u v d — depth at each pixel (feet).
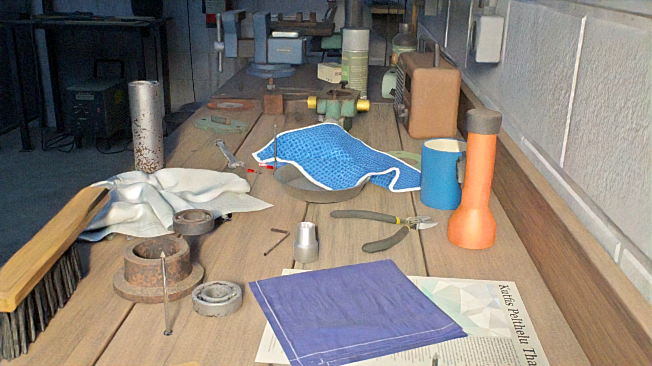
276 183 3.426
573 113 2.493
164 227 2.771
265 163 3.636
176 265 2.244
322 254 2.607
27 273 1.924
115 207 2.736
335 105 4.162
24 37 14.626
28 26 13.019
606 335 1.804
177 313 2.154
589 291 1.946
